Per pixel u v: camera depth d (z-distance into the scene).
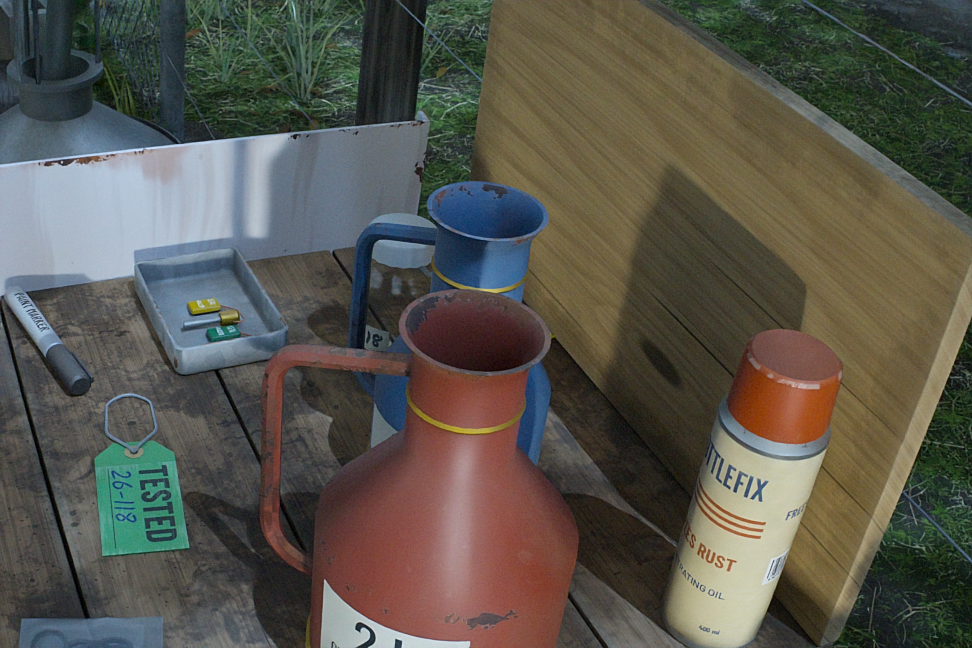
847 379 0.720
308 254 1.101
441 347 0.646
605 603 0.795
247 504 0.829
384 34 1.700
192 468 0.851
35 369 0.918
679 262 0.858
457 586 0.627
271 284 1.054
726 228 0.804
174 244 1.040
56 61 1.386
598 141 0.928
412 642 0.636
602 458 0.917
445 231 0.745
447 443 0.618
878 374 0.696
